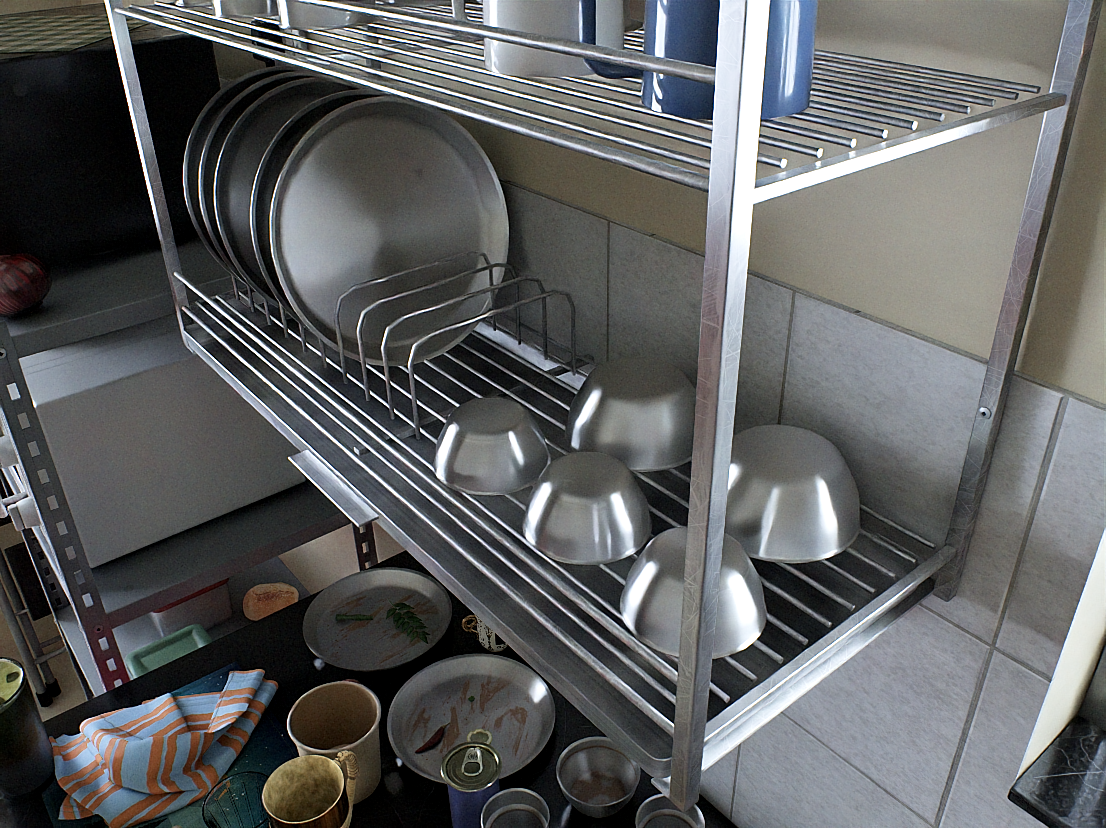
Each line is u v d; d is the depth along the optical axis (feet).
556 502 2.004
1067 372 1.777
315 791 2.975
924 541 2.054
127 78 2.842
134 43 3.606
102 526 4.121
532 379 2.746
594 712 1.781
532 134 1.372
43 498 3.603
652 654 1.611
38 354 4.141
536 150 2.843
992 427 1.881
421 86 1.658
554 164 2.798
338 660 3.903
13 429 3.432
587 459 2.109
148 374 3.990
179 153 3.876
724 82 1.050
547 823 2.949
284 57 1.943
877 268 2.037
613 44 1.680
